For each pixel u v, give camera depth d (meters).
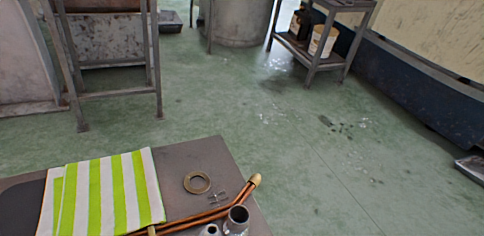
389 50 2.206
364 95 2.540
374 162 1.867
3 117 1.743
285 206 1.507
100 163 0.591
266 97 2.313
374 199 1.623
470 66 1.775
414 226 1.518
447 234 1.517
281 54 3.001
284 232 1.389
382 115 2.321
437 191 1.739
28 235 0.468
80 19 1.960
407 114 2.382
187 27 3.245
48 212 0.496
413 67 2.122
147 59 2.079
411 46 2.062
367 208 1.567
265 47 3.090
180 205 0.546
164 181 0.584
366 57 2.693
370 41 2.434
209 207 0.550
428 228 1.523
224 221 0.523
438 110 2.166
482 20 1.717
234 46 2.979
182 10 3.661
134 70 2.375
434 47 1.925
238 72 2.580
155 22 1.518
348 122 2.183
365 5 2.150
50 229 0.474
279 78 2.589
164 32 3.013
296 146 1.890
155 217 0.502
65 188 0.533
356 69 2.825
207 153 0.661
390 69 2.479
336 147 1.935
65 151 1.607
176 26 2.980
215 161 0.645
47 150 1.597
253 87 2.409
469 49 1.770
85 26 2.000
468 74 1.788
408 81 2.344
